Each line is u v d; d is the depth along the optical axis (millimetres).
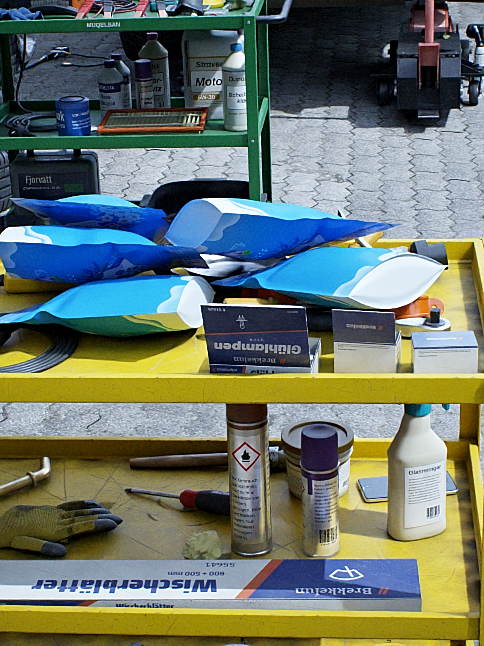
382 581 1883
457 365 1741
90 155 4382
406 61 5856
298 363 1709
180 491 2189
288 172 5370
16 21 3920
